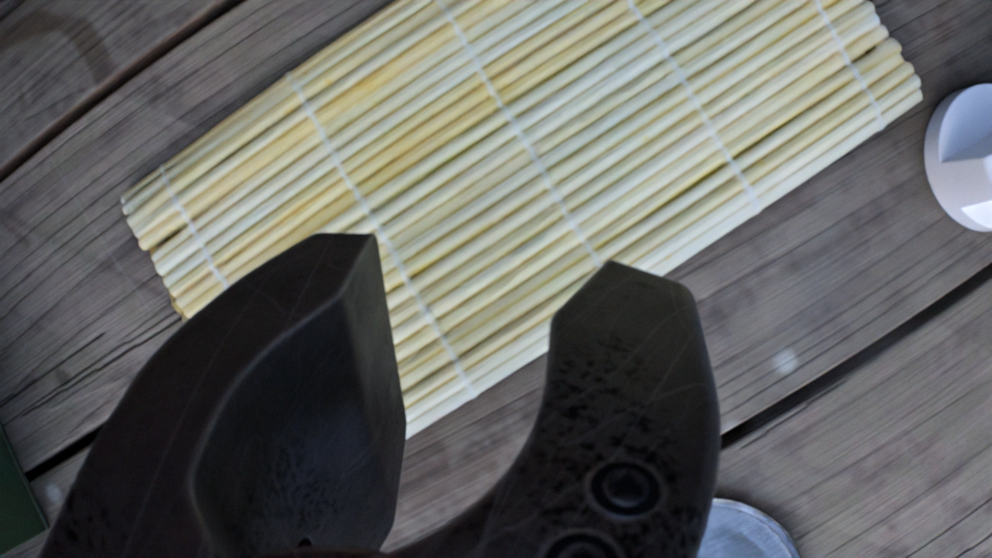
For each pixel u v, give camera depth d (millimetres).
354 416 138
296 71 228
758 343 230
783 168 217
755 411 231
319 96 225
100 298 245
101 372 246
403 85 226
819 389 231
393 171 229
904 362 227
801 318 229
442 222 228
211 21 246
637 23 221
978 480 226
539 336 226
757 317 230
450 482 239
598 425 95
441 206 228
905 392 227
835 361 229
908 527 229
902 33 221
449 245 227
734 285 230
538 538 81
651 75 220
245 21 236
